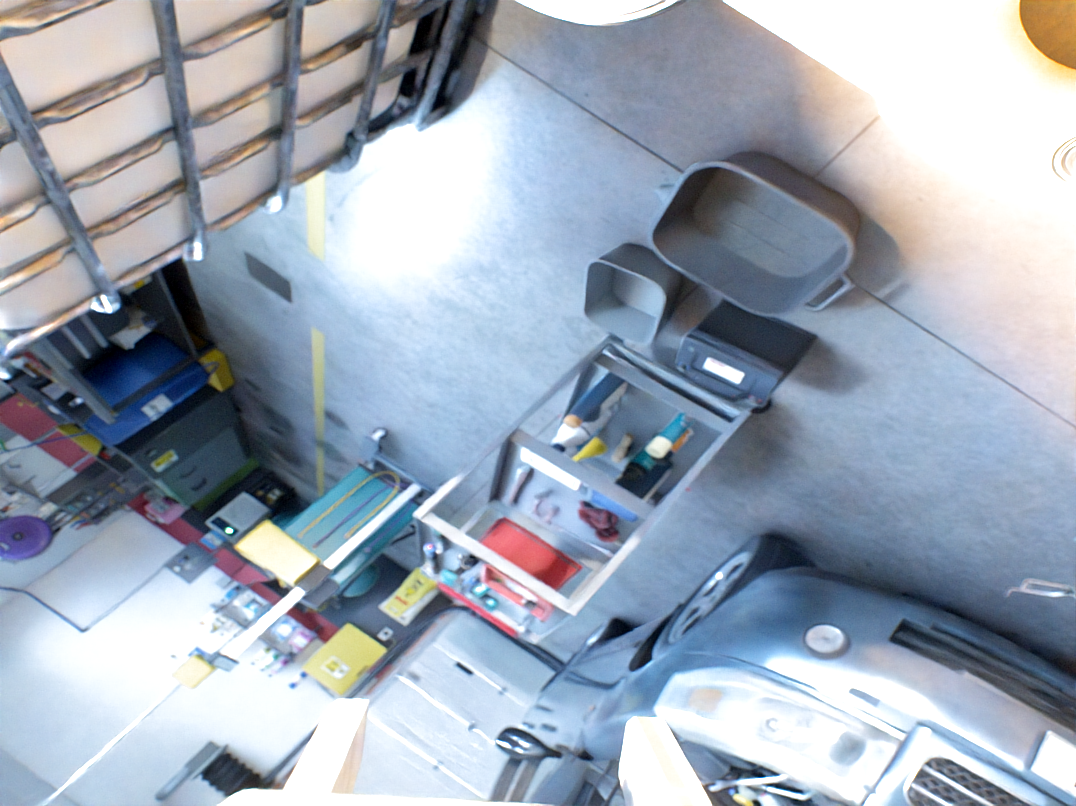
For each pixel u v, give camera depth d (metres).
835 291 1.607
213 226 1.477
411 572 9.024
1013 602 2.195
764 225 1.565
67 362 3.881
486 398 3.212
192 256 1.538
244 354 4.965
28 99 0.876
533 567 2.490
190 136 1.115
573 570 2.504
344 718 0.179
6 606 7.946
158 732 7.799
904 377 1.700
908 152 1.263
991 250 1.324
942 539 2.138
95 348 5.261
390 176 2.224
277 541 4.167
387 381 3.767
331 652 8.238
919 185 1.301
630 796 0.180
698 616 2.634
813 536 2.560
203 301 4.479
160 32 0.903
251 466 8.659
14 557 6.099
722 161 1.357
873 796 1.675
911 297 1.506
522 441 1.900
